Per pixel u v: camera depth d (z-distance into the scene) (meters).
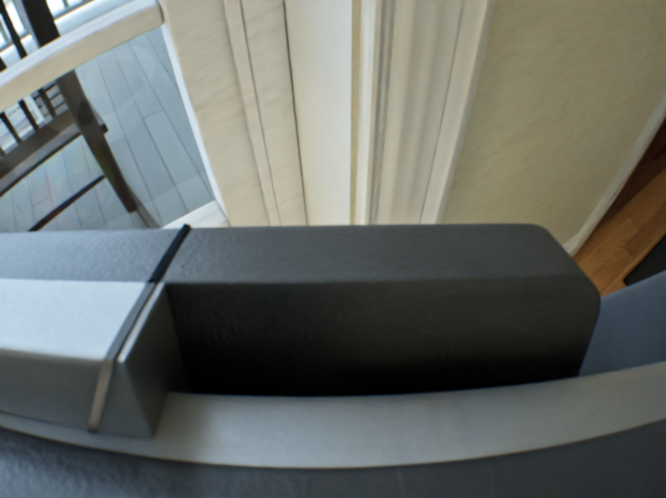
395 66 0.259
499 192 0.530
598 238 1.278
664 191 1.373
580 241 1.095
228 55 0.299
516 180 0.534
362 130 0.295
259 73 0.319
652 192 1.370
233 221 0.442
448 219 0.501
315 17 0.258
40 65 0.223
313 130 0.357
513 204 0.594
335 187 0.376
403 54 0.252
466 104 0.311
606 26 0.373
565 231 0.955
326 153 0.356
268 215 0.457
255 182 0.418
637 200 1.351
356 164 0.330
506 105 0.383
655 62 0.532
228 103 0.332
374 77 0.254
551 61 0.367
